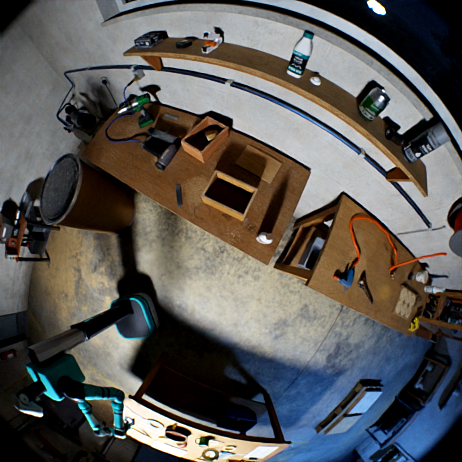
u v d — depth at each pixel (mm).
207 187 776
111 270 1645
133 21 315
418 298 800
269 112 700
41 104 819
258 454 580
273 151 920
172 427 641
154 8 244
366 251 850
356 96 378
